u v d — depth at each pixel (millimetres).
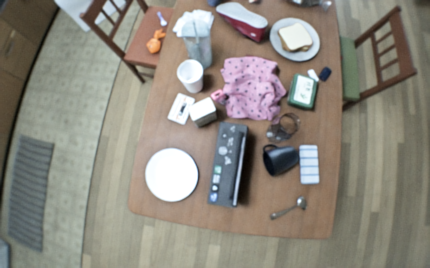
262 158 756
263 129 795
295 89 767
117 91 1577
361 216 1343
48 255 1259
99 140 1488
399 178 1400
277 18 913
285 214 721
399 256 1247
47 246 1277
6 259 1149
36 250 1253
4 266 1111
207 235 1334
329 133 789
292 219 716
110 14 1761
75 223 1335
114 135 1496
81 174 1425
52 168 1431
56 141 1483
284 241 1318
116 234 1326
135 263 1277
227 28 899
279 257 1291
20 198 1357
